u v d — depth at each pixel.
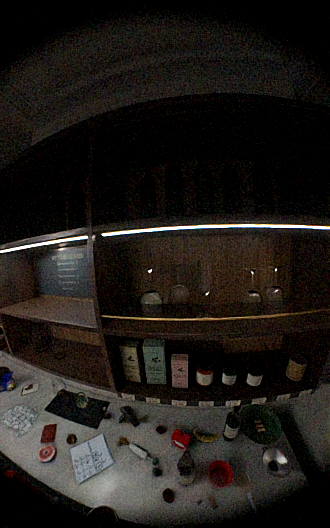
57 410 0.639
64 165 0.519
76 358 0.644
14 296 0.653
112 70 0.450
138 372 0.511
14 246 0.481
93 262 0.419
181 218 0.369
